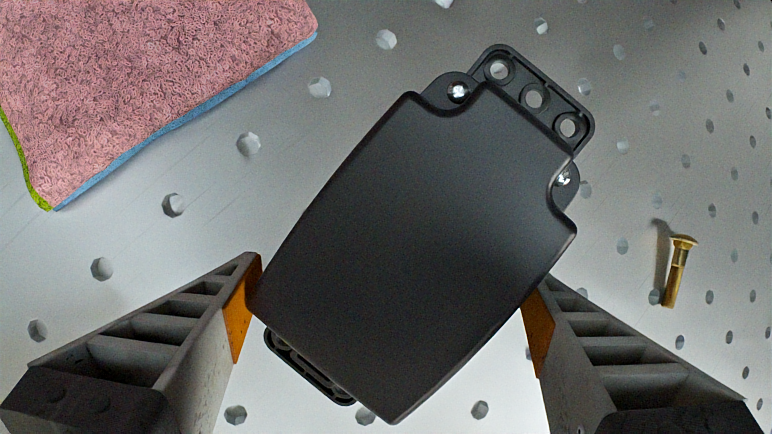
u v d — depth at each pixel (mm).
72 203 211
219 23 212
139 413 73
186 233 229
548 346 112
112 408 73
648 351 99
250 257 135
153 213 224
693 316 334
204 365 98
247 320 127
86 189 210
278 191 244
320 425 245
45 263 206
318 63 253
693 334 334
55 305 206
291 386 241
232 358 117
